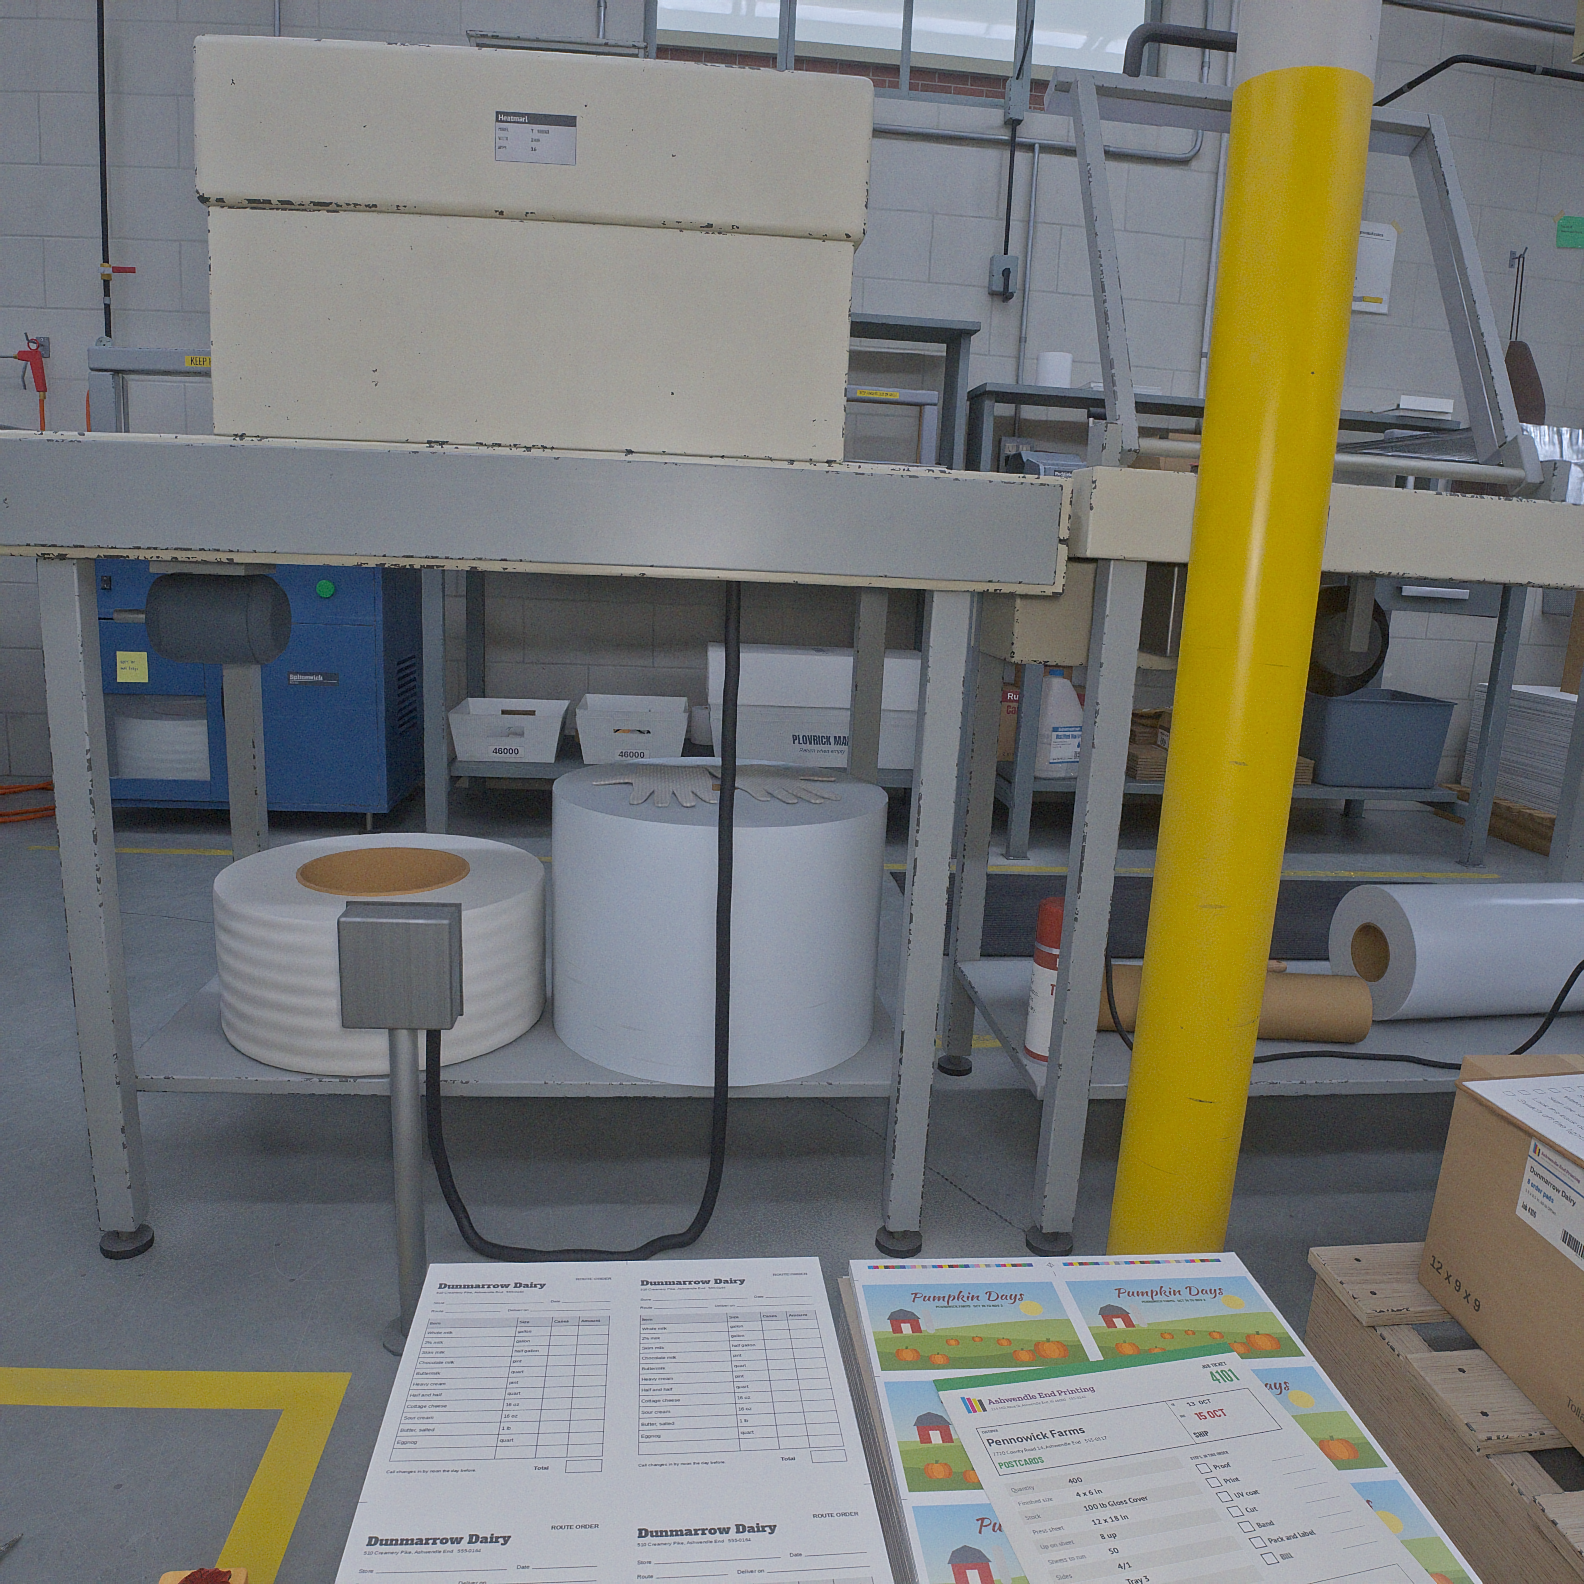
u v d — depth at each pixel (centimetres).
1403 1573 58.3
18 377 328.3
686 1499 60.9
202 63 98.0
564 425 108.2
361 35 318.1
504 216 103.8
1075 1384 72.6
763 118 103.5
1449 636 387.8
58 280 323.8
